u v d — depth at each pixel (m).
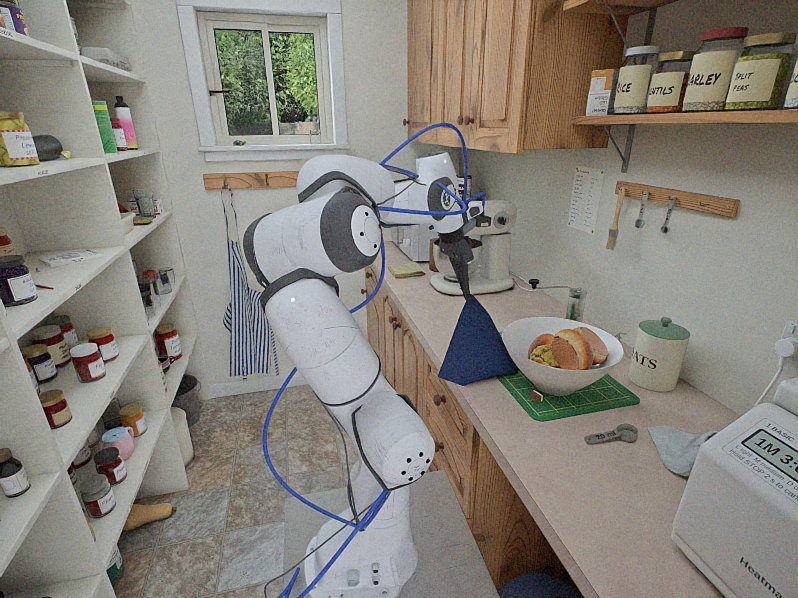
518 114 1.241
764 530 0.541
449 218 1.002
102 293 1.571
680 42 1.064
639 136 1.215
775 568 0.532
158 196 2.149
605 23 1.197
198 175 2.179
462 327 1.169
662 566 0.669
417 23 2.012
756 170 0.922
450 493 1.008
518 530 1.301
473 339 1.161
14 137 1.055
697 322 1.097
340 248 0.544
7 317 0.957
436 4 1.760
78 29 1.841
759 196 0.922
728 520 0.587
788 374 0.902
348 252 0.547
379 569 0.782
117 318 1.616
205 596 1.518
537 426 0.981
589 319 1.507
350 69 2.176
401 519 0.774
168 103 2.036
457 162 2.490
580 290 1.300
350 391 0.622
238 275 2.355
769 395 0.944
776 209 0.892
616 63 1.247
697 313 1.094
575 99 1.256
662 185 1.157
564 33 1.179
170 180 2.156
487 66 1.393
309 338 0.566
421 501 0.987
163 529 1.773
